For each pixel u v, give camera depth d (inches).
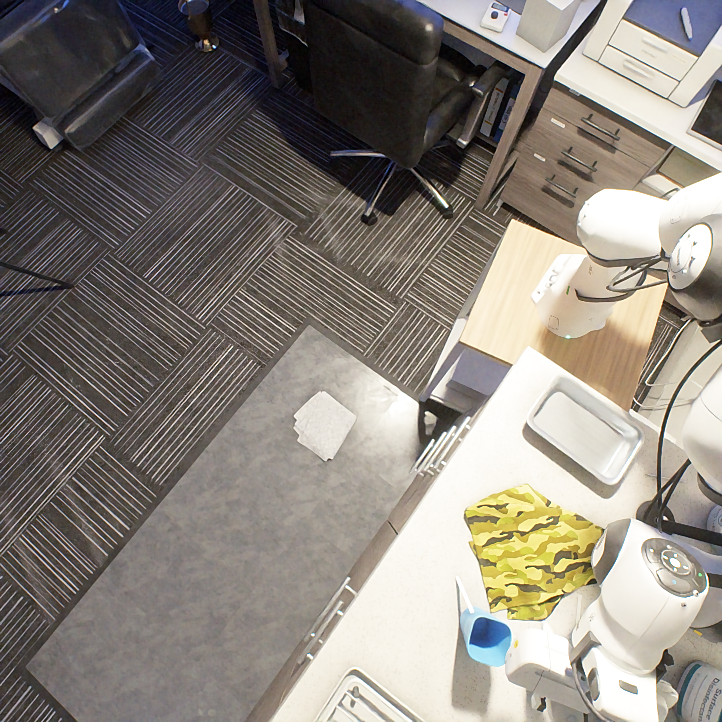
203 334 72.64
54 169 81.95
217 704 57.84
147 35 91.51
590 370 39.55
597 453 31.99
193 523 64.28
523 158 66.42
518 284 41.94
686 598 17.57
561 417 32.74
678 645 28.54
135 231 78.13
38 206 79.66
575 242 73.56
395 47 45.11
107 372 70.82
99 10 71.00
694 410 17.93
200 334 72.64
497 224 78.49
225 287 75.03
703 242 16.43
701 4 47.24
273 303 74.19
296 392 69.79
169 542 63.54
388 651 28.51
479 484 31.47
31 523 64.32
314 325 72.98
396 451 67.21
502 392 33.35
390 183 80.92
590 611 21.11
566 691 22.18
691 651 28.44
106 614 60.85
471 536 30.49
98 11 70.96
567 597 29.39
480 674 28.13
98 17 71.41
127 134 84.18
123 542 63.55
